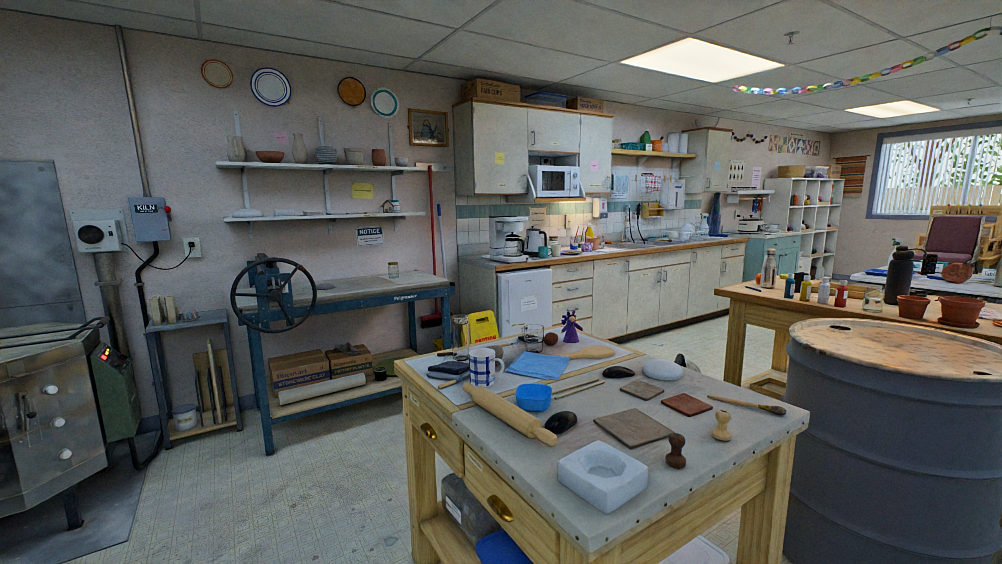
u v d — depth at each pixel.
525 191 3.540
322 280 3.008
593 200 4.378
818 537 1.562
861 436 1.415
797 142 6.397
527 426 1.028
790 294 2.236
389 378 2.898
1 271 2.248
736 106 4.683
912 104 4.777
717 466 0.936
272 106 2.767
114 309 2.440
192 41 2.529
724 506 1.074
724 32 2.545
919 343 1.603
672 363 1.404
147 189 2.479
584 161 3.830
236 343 2.880
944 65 3.317
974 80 3.793
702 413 1.154
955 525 1.343
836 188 6.701
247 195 2.775
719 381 1.351
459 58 2.928
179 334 2.705
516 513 0.963
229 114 2.673
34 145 2.256
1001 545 1.391
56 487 1.831
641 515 0.810
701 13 2.273
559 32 2.497
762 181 6.056
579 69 3.223
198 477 2.245
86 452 1.933
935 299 2.179
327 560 1.713
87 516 1.975
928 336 1.679
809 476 1.576
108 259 2.400
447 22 2.335
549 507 0.830
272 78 2.755
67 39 2.262
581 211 4.330
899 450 1.355
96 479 2.239
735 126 5.519
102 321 2.009
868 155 6.570
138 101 2.442
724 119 5.373
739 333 2.475
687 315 4.570
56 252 2.345
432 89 3.333
